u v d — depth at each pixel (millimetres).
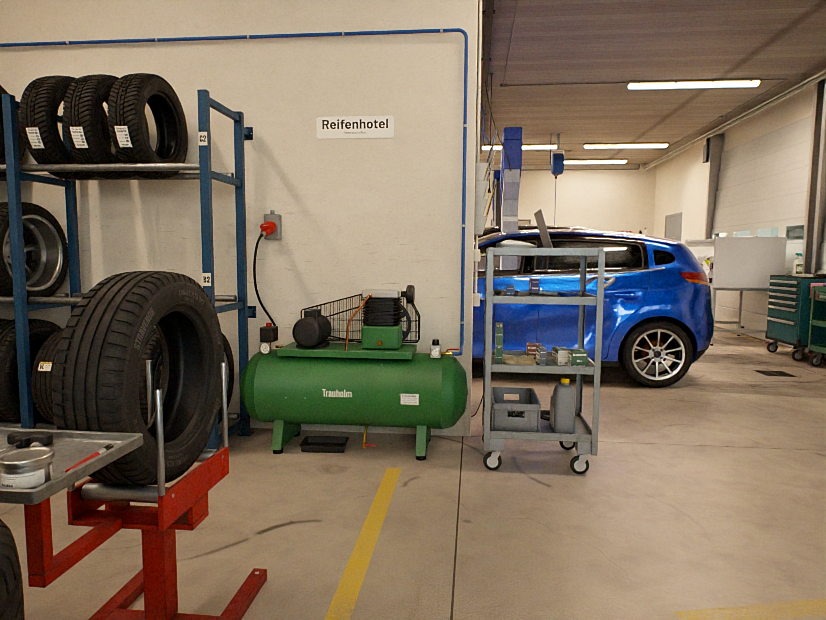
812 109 7305
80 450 1208
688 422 3955
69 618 1775
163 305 1531
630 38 5825
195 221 3666
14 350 3264
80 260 3772
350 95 3490
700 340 4928
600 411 4222
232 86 3560
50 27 3646
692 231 11256
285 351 3237
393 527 2388
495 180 10251
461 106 3429
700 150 10924
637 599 1896
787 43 5927
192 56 3569
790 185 7649
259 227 3626
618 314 4922
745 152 9042
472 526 2402
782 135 7958
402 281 3564
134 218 3707
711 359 6449
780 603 1880
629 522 2449
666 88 7524
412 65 3436
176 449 1628
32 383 3162
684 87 7196
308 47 3490
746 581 2007
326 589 1940
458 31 3357
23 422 3252
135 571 2041
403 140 3483
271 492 2732
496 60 6505
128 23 3591
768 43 5931
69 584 1958
